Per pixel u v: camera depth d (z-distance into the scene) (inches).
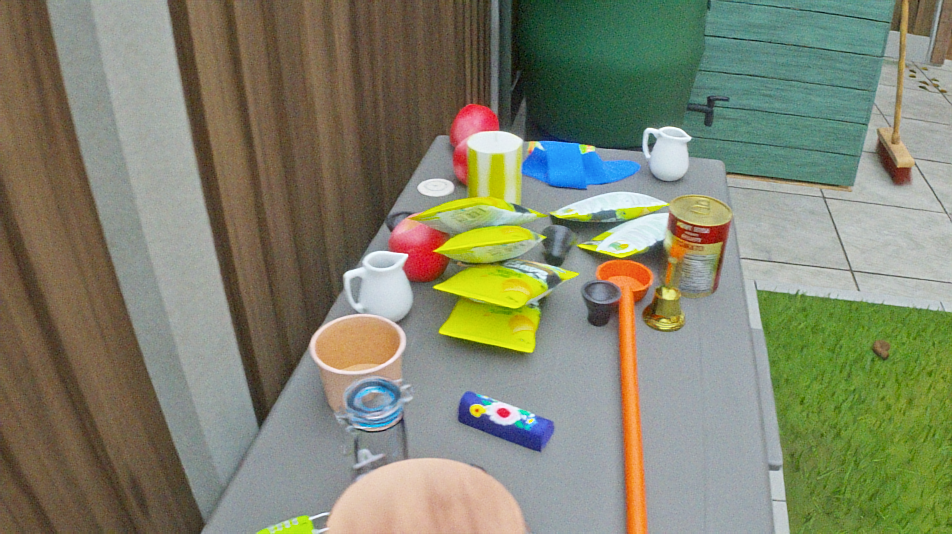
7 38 18.72
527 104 82.78
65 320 22.86
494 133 39.88
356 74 47.53
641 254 41.15
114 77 21.93
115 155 23.18
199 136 30.64
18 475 21.29
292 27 37.43
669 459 28.85
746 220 89.88
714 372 33.03
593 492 27.60
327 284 47.29
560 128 78.66
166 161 25.56
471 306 34.64
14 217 20.03
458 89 77.98
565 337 35.26
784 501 54.67
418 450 29.48
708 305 37.20
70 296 23.14
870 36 84.34
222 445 32.03
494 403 30.00
